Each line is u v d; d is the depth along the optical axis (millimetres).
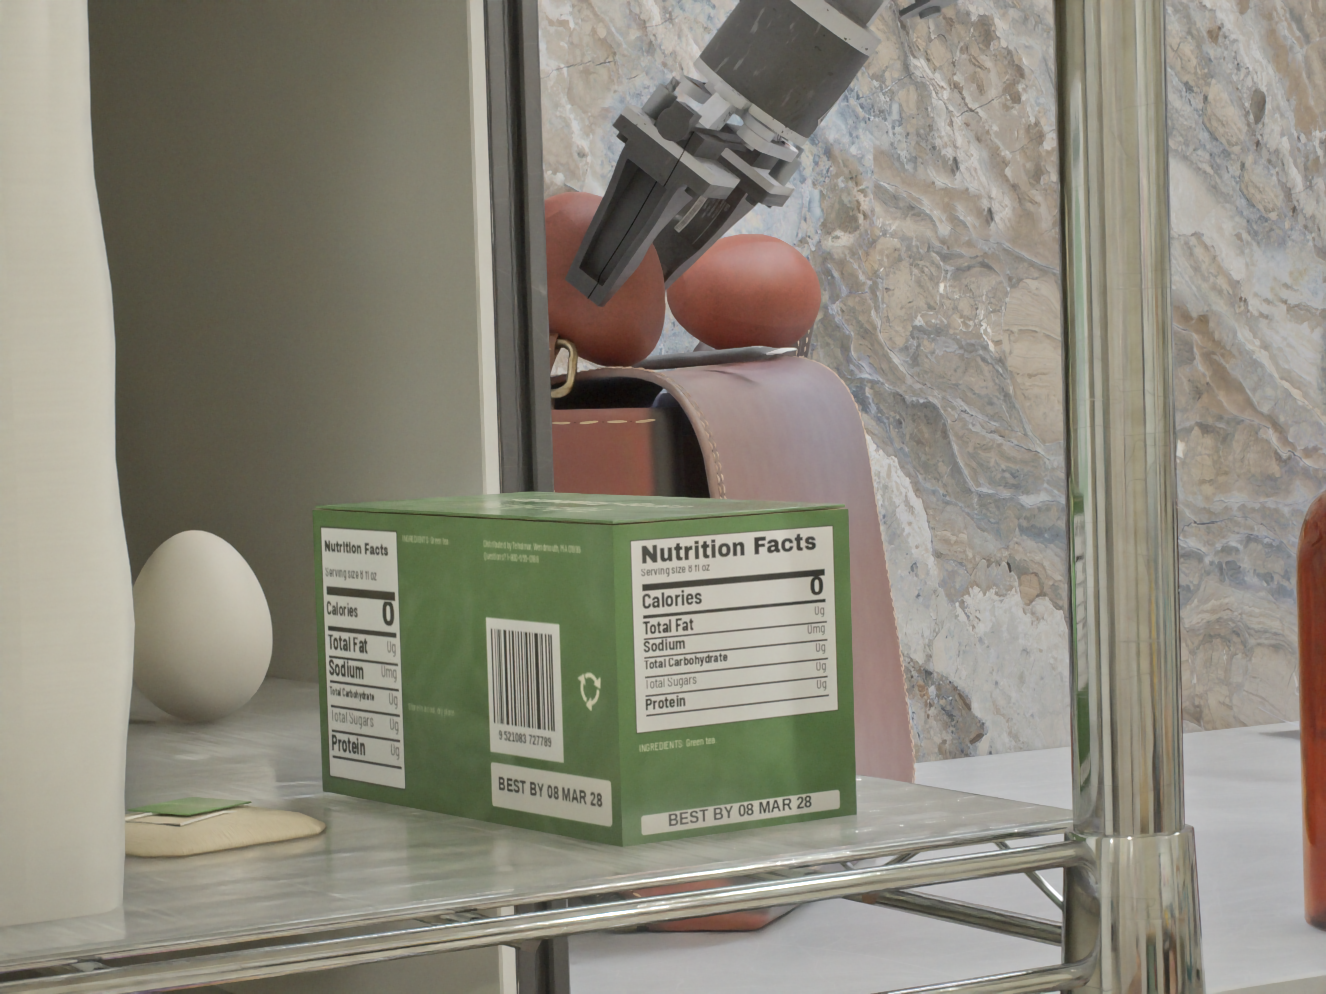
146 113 1333
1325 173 2054
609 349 1413
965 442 1928
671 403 1682
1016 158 1940
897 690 1645
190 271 1303
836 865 1520
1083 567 751
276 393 1239
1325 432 2060
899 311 1903
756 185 1434
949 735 1928
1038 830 777
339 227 1185
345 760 852
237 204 1261
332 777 858
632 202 1366
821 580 785
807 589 783
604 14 1804
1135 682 747
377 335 1163
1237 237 2022
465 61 1096
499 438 1104
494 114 1099
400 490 1154
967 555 1931
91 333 681
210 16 1273
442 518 808
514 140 1108
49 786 680
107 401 687
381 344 1161
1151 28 743
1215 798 1743
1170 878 749
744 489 1417
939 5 1380
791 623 781
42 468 675
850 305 1886
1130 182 742
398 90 1139
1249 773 1832
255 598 1019
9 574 672
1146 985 747
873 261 1893
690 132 1336
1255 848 1579
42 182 674
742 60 1374
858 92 1885
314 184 1201
